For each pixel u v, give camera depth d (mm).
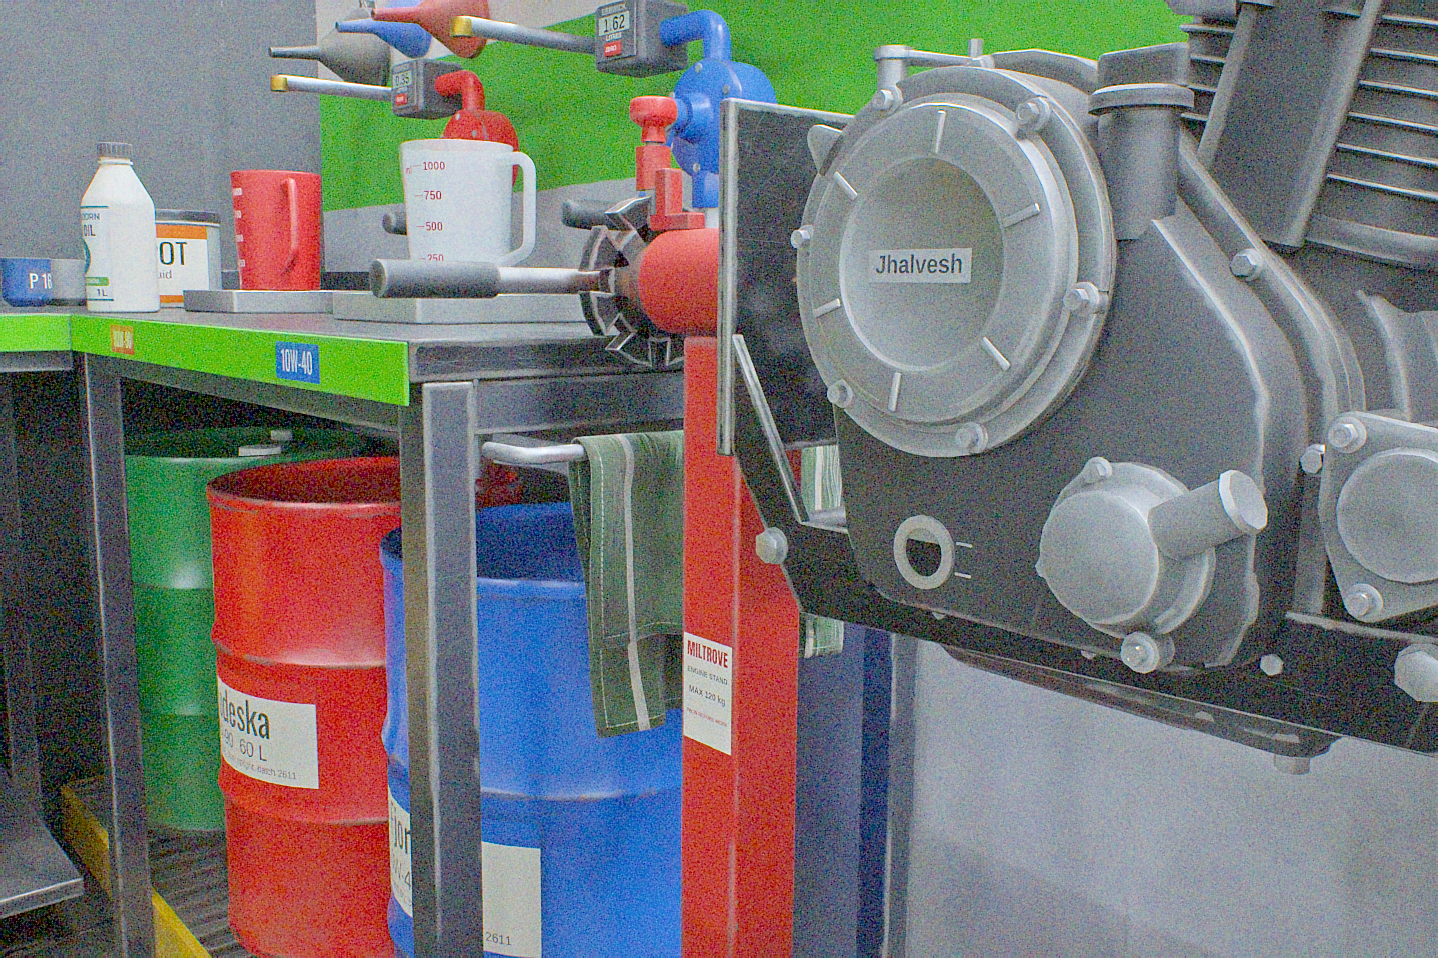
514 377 881
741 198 682
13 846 1682
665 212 865
